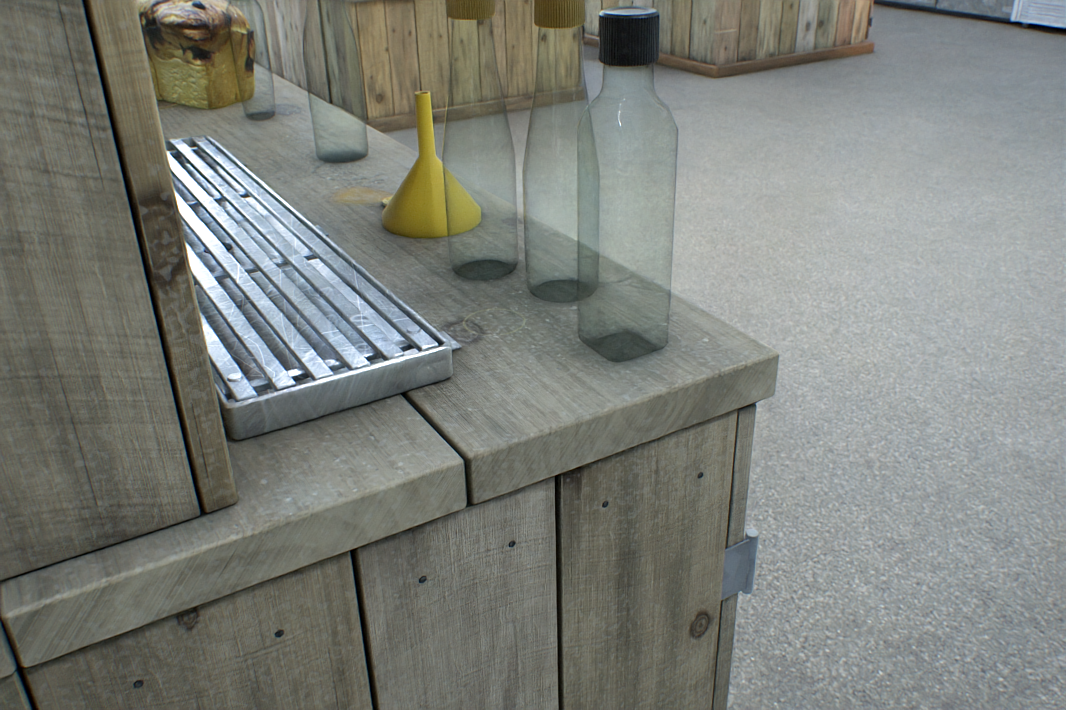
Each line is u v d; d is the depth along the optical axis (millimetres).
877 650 1611
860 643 1626
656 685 726
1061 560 1801
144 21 1260
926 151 4166
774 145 4300
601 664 680
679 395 605
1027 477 2036
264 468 531
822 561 1813
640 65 549
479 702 629
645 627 690
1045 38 6413
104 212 409
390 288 746
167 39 1258
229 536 479
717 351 641
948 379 2411
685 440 632
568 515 603
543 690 658
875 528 1896
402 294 735
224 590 487
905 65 5751
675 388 602
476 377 617
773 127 4571
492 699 635
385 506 519
